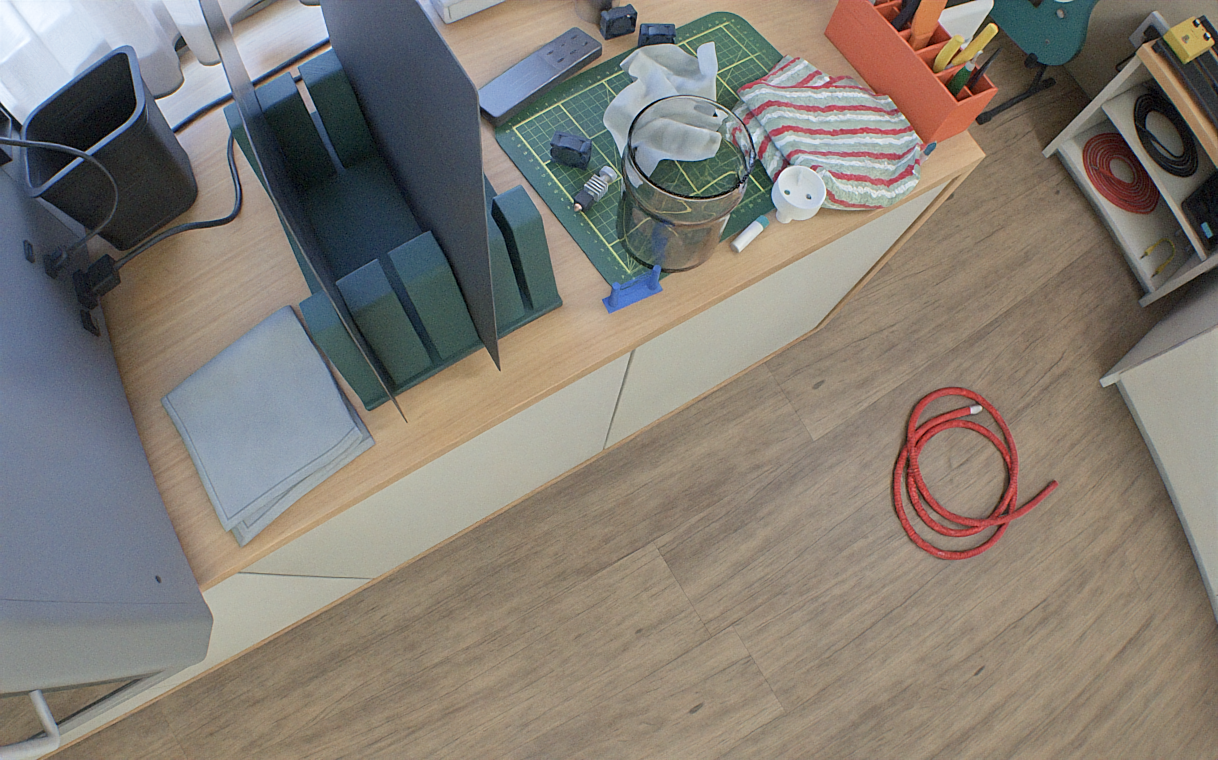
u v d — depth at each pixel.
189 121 0.648
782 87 0.658
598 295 0.633
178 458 0.573
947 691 1.140
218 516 0.555
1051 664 1.160
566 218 0.645
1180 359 1.037
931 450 1.240
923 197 0.750
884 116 0.669
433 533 1.005
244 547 0.561
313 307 0.493
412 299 0.515
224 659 1.035
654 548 1.170
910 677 1.143
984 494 1.228
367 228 0.620
